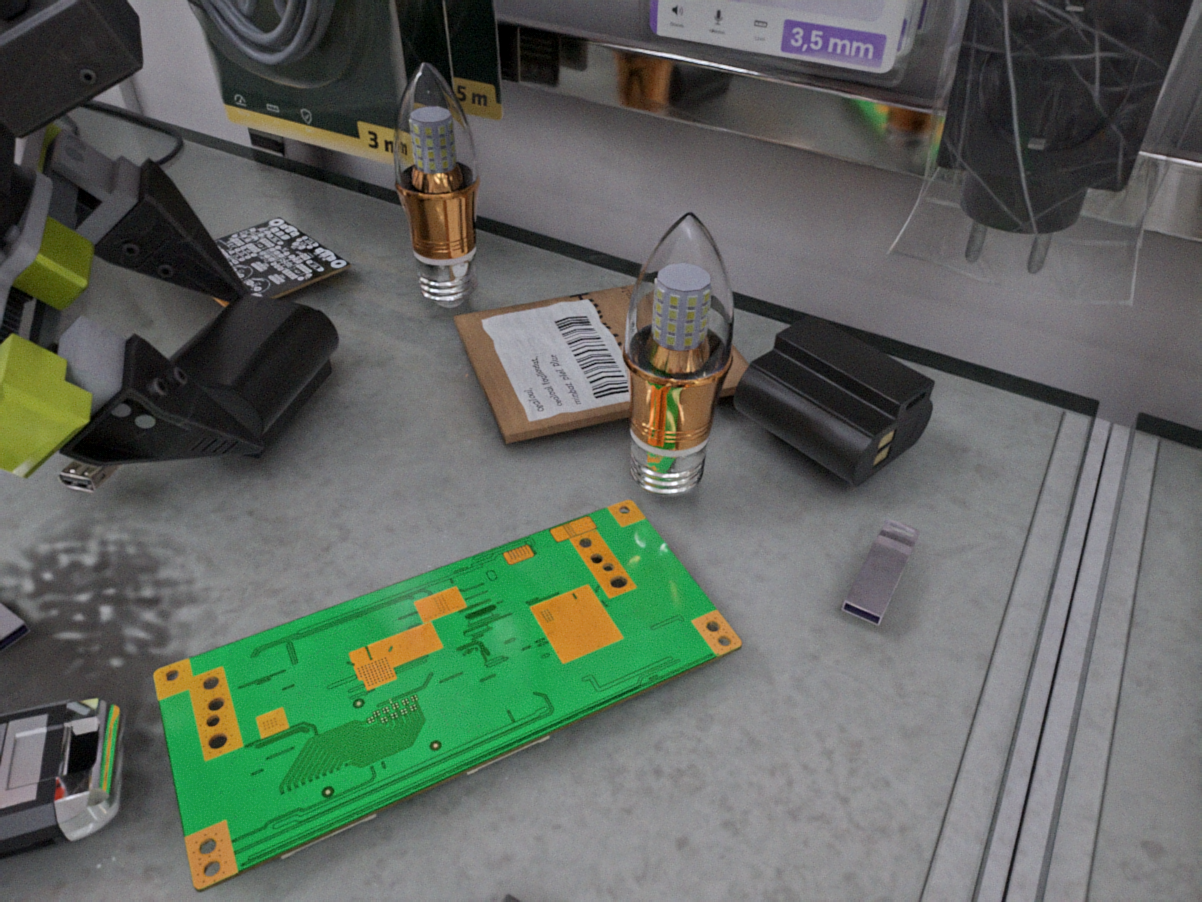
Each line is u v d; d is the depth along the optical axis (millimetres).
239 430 312
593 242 504
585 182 483
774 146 419
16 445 244
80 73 245
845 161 385
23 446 245
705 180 447
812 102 376
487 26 421
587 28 431
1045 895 233
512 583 290
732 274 470
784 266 452
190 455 302
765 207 439
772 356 346
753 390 341
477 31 425
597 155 470
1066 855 241
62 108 250
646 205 472
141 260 346
